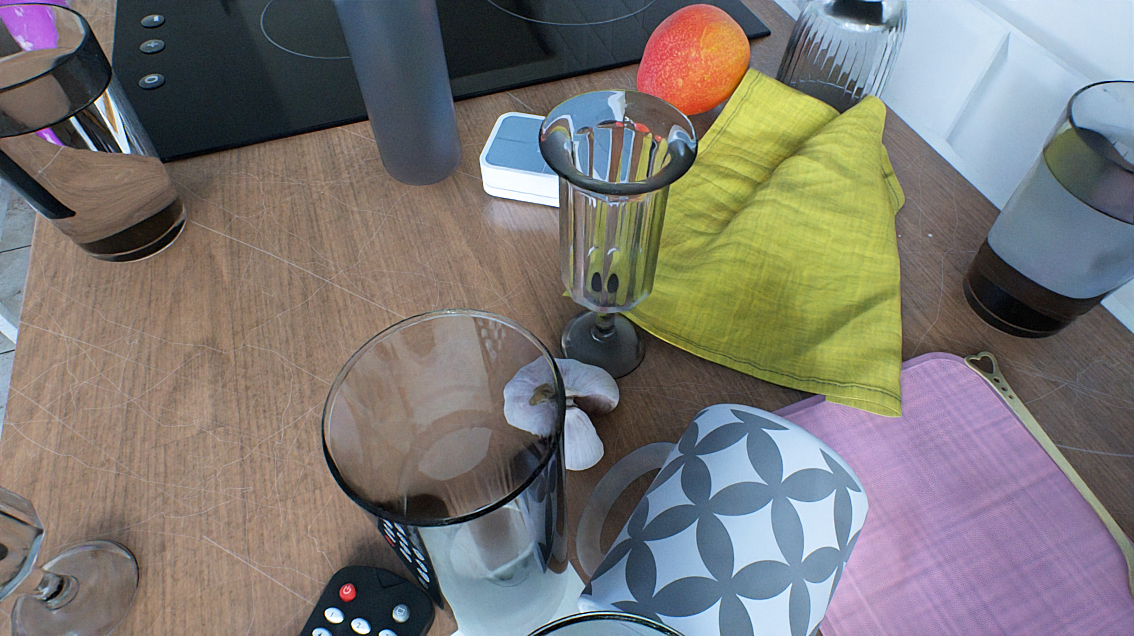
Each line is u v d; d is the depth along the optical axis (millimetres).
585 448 285
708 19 424
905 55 470
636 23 545
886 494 303
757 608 203
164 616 266
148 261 381
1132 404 340
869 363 335
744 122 451
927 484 307
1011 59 396
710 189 424
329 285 373
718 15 428
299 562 281
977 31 412
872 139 422
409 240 396
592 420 326
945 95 448
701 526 217
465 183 429
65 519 289
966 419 328
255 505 295
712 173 432
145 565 278
